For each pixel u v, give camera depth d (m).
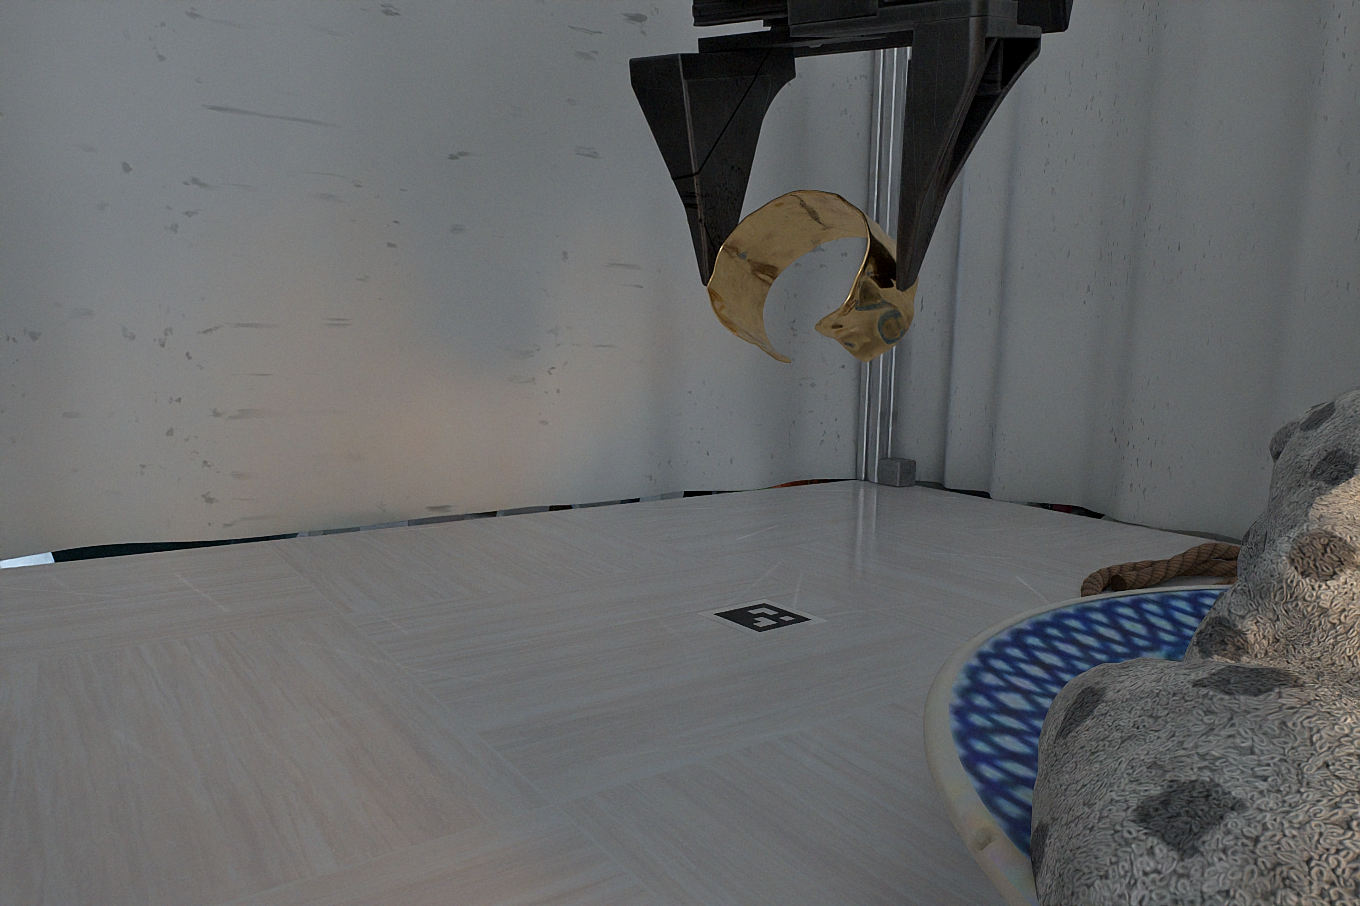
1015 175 0.891
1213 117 0.740
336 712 0.383
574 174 0.811
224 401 0.674
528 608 0.531
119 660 0.437
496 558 0.645
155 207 0.643
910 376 1.017
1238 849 0.108
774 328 0.948
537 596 0.555
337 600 0.539
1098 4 0.831
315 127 0.688
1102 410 0.850
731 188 0.349
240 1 0.651
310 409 0.708
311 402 0.708
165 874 0.268
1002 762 0.222
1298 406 0.698
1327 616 0.190
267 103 0.668
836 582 0.599
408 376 0.755
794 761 0.347
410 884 0.266
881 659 0.458
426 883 0.266
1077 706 0.159
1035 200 0.873
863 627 0.507
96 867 0.271
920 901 0.262
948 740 0.220
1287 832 0.106
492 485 0.808
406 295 0.747
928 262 0.996
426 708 0.389
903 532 0.755
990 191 0.927
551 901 0.259
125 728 0.364
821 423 1.017
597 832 0.295
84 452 0.649
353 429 0.728
